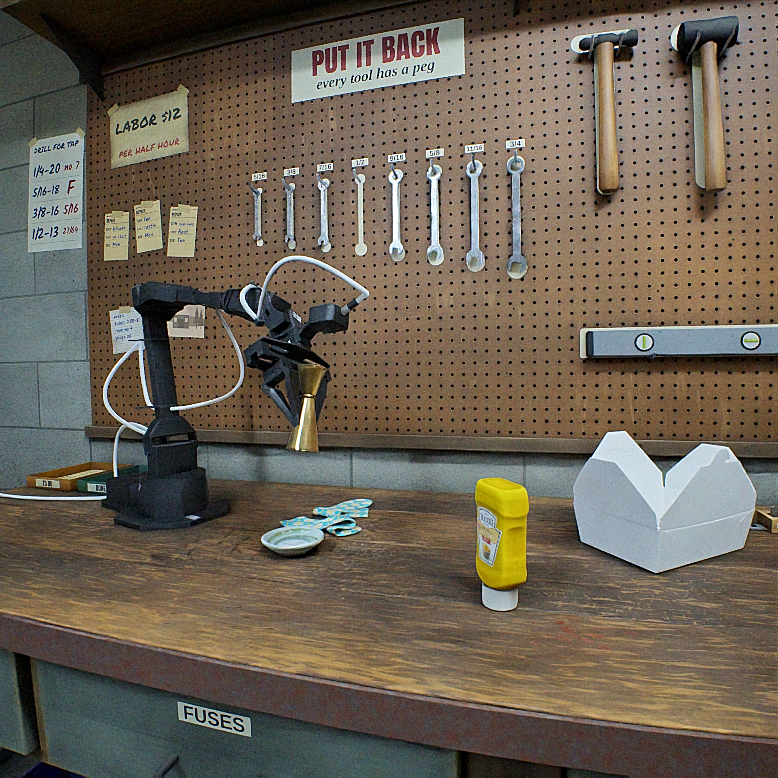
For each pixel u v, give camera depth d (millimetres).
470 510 958
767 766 336
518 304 1035
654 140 947
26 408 1444
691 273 943
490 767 440
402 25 1069
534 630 509
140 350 938
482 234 1047
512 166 1023
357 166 1113
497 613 548
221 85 1196
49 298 1398
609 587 606
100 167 1307
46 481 1136
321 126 1131
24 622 527
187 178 1234
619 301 982
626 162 964
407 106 1075
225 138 1200
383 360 1120
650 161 952
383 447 1120
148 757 520
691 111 926
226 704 487
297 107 1145
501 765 437
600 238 985
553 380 1024
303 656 468
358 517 920
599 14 960
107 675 498
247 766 485
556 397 1024
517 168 1020
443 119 1056
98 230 1318
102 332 1330
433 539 796
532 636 498
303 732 465
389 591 610
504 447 1048
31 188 1398
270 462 1228
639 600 569
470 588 615
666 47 931
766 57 884
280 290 1179
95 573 660
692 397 954
